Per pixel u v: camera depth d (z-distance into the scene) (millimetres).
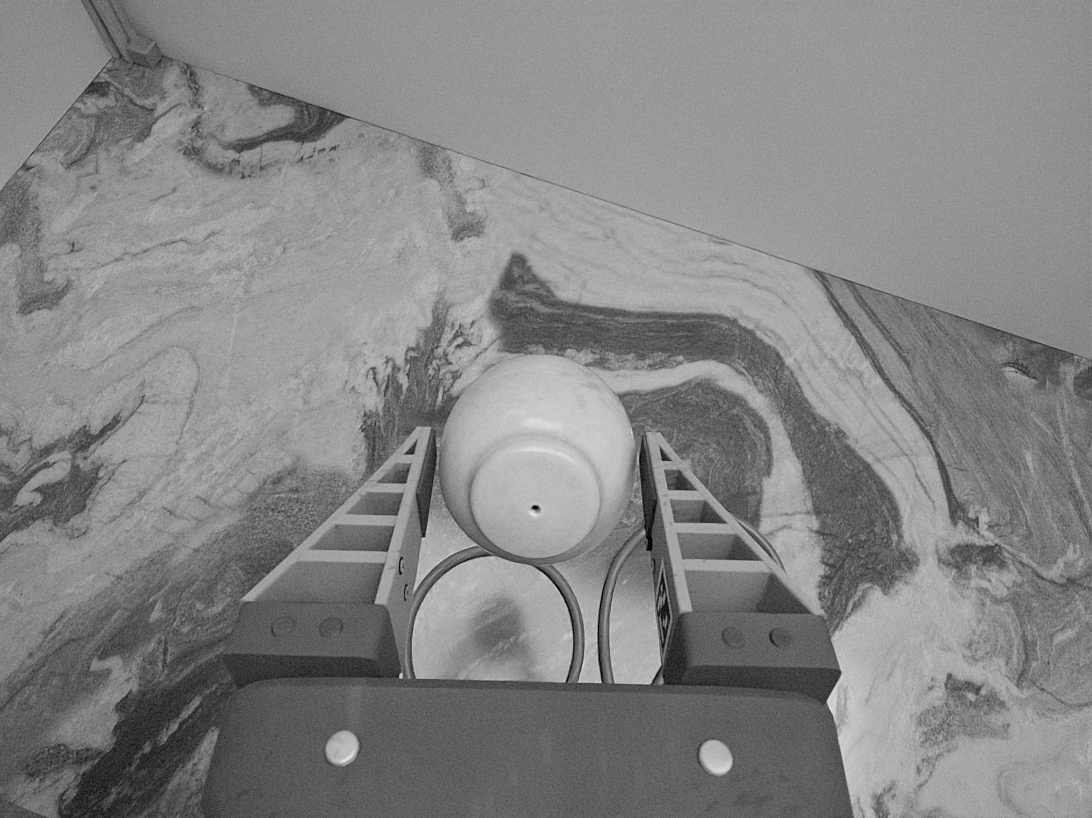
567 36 492
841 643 495
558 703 129
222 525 492
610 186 608
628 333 577
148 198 590
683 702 130
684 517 184
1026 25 391
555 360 214
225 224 587
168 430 515
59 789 425
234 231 585
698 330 583
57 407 515
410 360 552
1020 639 506
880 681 487
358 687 131
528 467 182
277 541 491
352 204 604
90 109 621
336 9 538
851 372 579
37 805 421
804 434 554
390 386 542
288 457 515
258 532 492
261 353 545
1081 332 578
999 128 448
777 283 608
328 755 120
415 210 607
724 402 560
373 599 170
